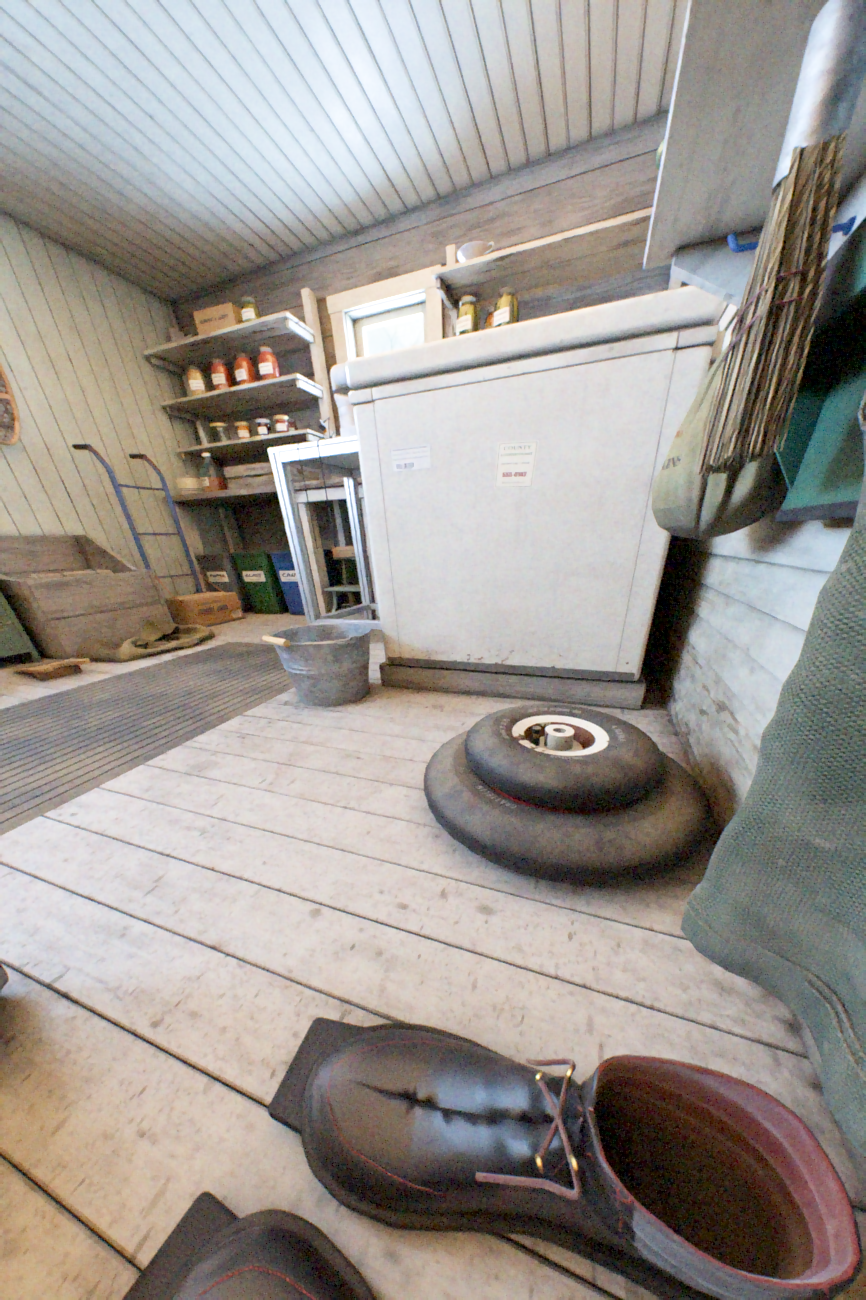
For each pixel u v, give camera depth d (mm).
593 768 476
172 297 2158
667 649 1051
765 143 340
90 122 1282
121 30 1068
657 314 605
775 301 233
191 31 1078
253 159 1436
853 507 287
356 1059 296
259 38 1102
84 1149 280
